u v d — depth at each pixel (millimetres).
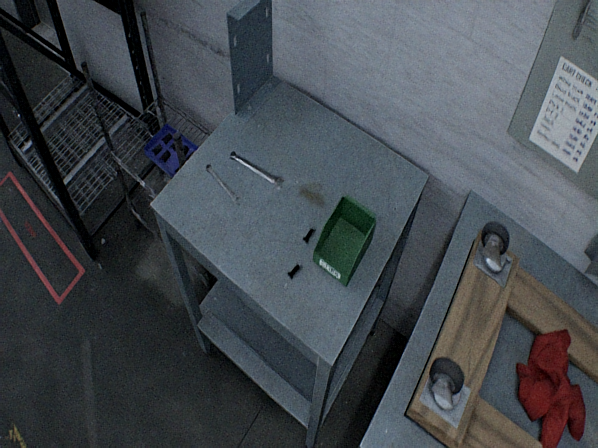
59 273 1968
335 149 1232
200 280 1989
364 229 1075
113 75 2310
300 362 1523
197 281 1986
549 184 990
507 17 834
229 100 1714
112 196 2211
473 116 1045
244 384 1759
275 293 1006
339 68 1254
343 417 1703
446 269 1050
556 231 1049
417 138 1214
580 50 740
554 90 833
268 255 1055
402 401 887
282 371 1504
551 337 924
